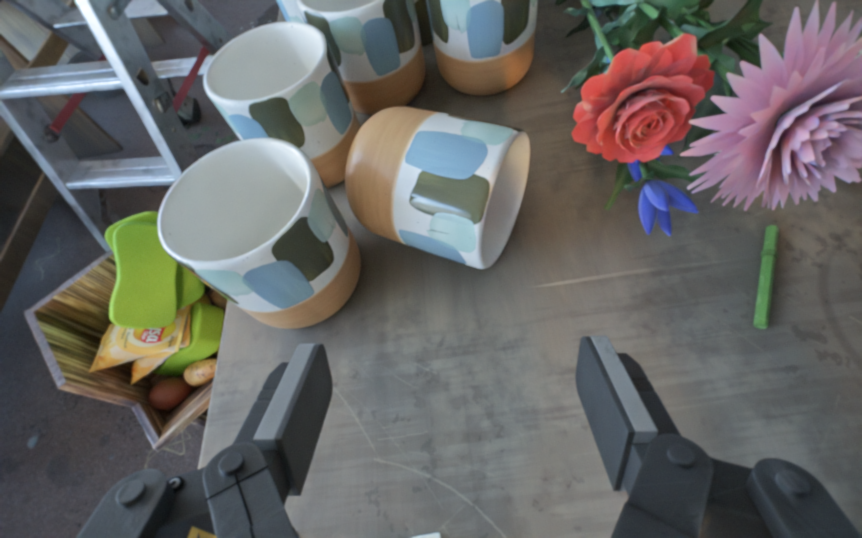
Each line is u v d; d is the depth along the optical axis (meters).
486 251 0.291
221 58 0.302
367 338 0.283
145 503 0.084
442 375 0.264
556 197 0.318
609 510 0.217
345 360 0.278
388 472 0.241
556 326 0.269
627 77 0.216
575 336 0.264
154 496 0.085
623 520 0.072
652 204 0.261
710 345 0.249
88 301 0.816
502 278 0.291
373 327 0.287
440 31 0.339
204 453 0.261
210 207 0.263
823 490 0.080
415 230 0.254
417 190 0.239
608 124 0.229
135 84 0.992
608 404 0.107
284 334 0.294
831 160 0.190
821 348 0.240
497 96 0.382
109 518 0.082
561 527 0.216
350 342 0.284
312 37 0.305
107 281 0.821
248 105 0.269
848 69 0.181
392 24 0.320
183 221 0.243
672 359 0.249
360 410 0.260
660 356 0.250
